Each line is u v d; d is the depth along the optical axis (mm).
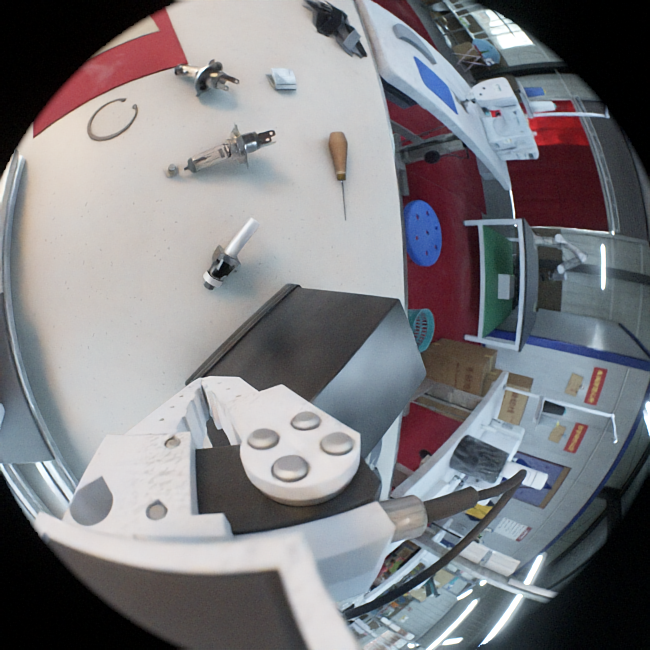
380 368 146
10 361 64
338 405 130
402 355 158
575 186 2422
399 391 164
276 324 201
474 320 2587
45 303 107
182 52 107
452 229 1989
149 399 186
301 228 259
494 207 2919
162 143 149
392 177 334
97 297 146
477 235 2425
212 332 220
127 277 162
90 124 87
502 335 2684
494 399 1075
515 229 4055
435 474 708
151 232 168
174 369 200
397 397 164
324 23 180
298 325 181
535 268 2276
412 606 3567
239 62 157
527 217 3725
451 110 484
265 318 222
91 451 141
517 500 2348
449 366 1668
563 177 2597
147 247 169
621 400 1121
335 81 240
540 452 2157
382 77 369
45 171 71
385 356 147
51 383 115
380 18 261
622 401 1103
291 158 235
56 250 108
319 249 277
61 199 98
